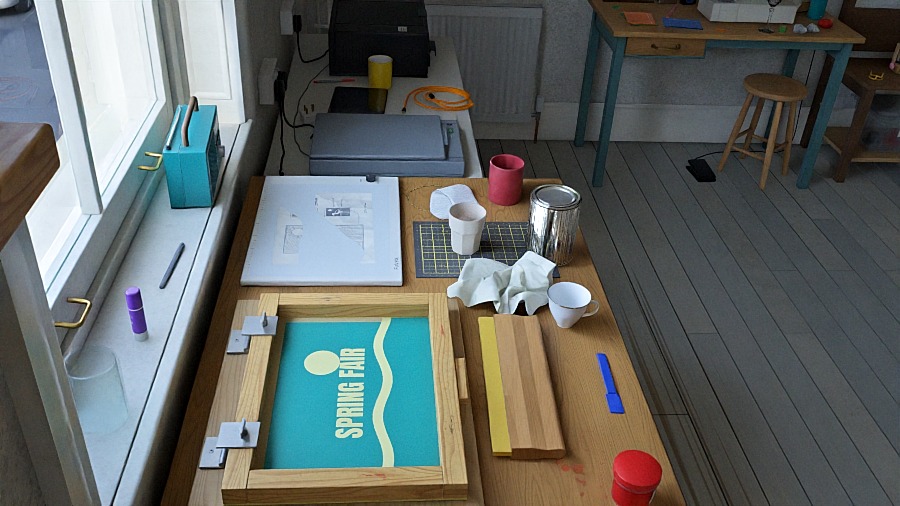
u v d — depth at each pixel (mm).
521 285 1647
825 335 2985
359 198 1918
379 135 2326
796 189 3935
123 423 1162
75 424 879
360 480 1169
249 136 1977
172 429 1359
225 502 1158
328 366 1414
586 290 1571
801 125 4315
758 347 2905
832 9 4008
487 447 1309
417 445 1273
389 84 2776
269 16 2540
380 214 1863
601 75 4101
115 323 1345
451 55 3094
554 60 4040
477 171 2316
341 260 1700
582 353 1516
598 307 1568
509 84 3984
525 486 1246
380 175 2252
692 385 2719
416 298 1539
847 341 2962
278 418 1305
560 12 3913
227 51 1911
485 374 1429
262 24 2389
